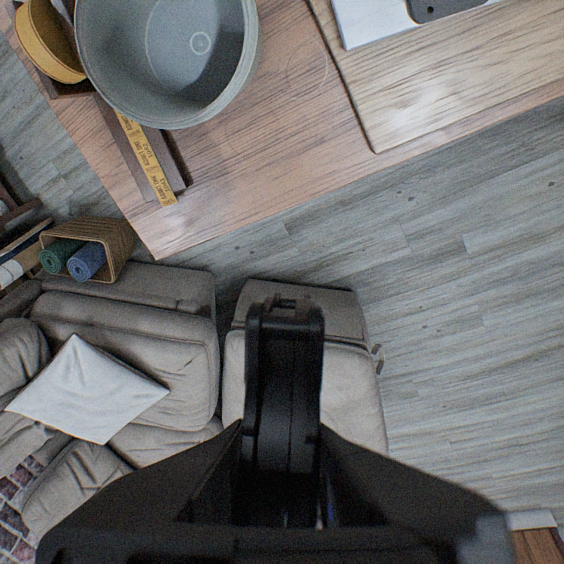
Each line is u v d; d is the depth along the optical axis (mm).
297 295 1272
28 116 1357
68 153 1388
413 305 1328
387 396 1571
